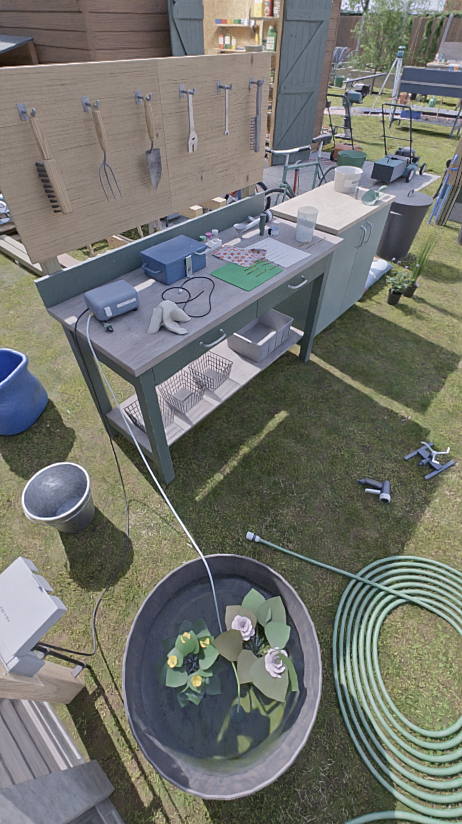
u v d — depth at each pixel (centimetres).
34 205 125.6
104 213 146.4
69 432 214.9
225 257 179.6
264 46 609.0
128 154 141.7
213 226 196.1
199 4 383.3
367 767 120.3
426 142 738.3
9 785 81.0
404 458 204.1
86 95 120.9
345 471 199.0
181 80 142.9
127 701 102.5
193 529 175.3
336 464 202.0
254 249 182.9
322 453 207.0
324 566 162.3
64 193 122.7
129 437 191.9
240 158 187.2
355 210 228.4
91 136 128.4
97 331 137.5
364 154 543.5
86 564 163.5
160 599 125.8
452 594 156.9
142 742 96.9
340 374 252.4
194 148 157.5
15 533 172.8
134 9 345.9
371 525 177.9
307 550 169.1
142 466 199.1
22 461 200.5
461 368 259.4
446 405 233.3
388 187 538.0
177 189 167.3
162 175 157.7
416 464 202.7
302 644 121.6
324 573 161.8
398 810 113.9
